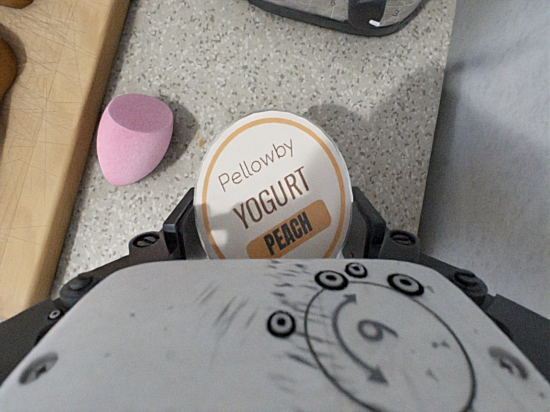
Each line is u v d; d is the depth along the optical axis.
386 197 0.199
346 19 0.184
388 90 0.203
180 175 0.192
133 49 0.194
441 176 0.214
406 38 0.206
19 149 0.169
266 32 0.200
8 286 0.165
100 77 0.182
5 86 0.168
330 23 0.190
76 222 0.187
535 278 0.127
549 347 0.064
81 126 0.175
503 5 0.184
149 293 0.057
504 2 0.184
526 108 0.150
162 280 0.062
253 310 0.051
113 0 0.178
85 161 0.186
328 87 0.201
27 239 0.167
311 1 0.176
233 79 0.197
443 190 0.208
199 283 0.060
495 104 0.174
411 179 0.201
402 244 0.091
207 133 0.194
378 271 0.065
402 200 0.200
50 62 0.173
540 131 0.140
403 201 0.200
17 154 0.169
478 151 0.180
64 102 0.172
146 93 0.193
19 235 0.167
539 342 0.066
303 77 0.200
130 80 0.193
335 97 0.201
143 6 0.196
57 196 0.170
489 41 0.191
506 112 0.164
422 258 0.093
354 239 0.116
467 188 0.183
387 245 0.090
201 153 0.193
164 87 0.194
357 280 0.061
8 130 0.169
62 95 0.172
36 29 0.173
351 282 0.060
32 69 0.172
